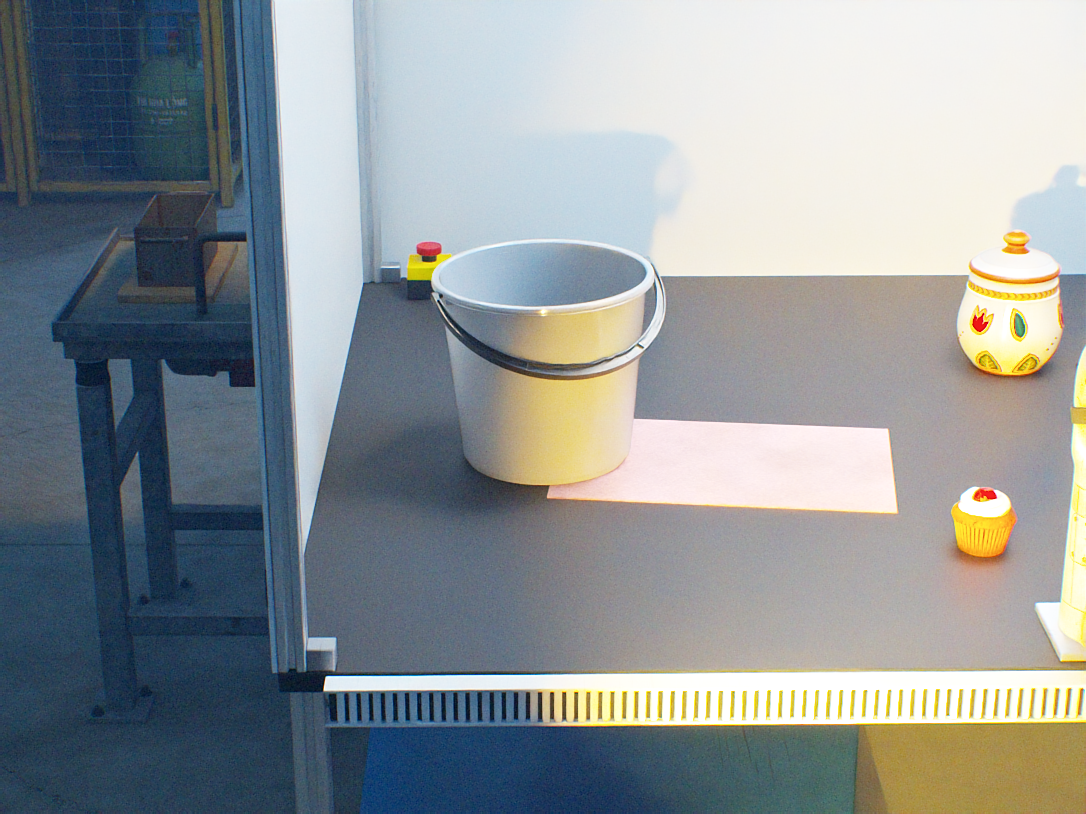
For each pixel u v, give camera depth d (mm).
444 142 3288
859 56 3245
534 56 3238
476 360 2556
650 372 2975
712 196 3327
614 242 3354
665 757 3227
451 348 2600
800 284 3337
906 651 2212
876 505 2549
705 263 3370
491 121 3276
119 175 7146
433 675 2172
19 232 6538
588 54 3238
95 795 3551
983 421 2804
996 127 3291
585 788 3145
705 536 2473
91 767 3633
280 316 2020
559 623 2271
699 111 3275
